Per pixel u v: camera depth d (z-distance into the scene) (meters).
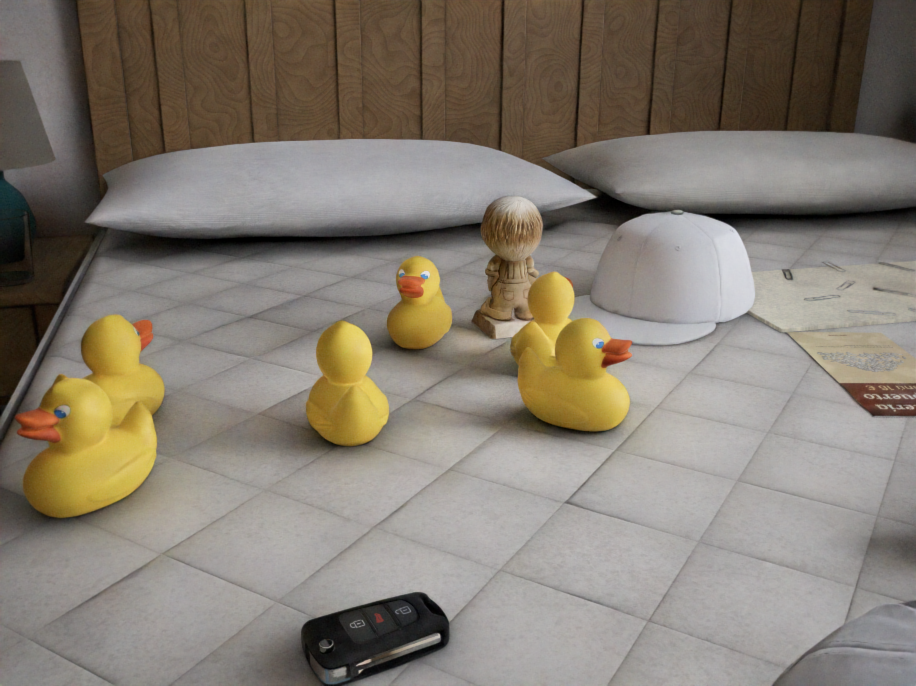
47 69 1.518
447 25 1.638
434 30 1.629
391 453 0.684
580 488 0.635
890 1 1.853
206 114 1.587
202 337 0.926
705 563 0.549
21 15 1.483
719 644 0.479
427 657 0.468
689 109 1.806
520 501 0.618
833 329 0.960
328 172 1.245
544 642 0.479
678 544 0.569
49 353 0.891
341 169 1.254
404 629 0.463
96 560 0.549
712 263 0.957
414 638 0.460
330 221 1.236
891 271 1.164
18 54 1.500
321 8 1.576
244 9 1.547
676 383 0.817
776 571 0.542
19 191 1.444
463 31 1.648
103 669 0.458
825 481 0.647
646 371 0.844
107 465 0.590
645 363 0.864
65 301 1.060
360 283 1.114
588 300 1.039
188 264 1.193
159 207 1.159
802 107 1.858
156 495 0.623
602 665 0.463
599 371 0.704
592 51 1.713
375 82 1.640
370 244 1.302
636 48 1.738
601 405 0.698
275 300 1.046
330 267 1.183
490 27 1.658
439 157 1.325
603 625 0.493
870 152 1.429
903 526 0.590
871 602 0.514
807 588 0.526
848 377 0.830
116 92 1.529
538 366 0.733
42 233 1.600
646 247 0.966
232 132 1.608
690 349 0.901
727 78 1.797
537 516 0.600
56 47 1.510
